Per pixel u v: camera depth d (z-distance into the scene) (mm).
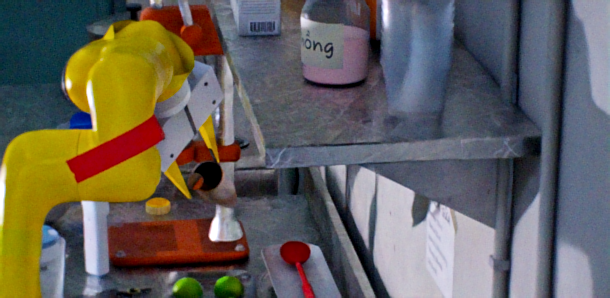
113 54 1785
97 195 1791
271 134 1559
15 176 1776
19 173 1776
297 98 1670
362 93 1687
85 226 2623
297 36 1902
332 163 1537
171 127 2064
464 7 1871
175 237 2763
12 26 5161
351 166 2705
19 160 1780
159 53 1887
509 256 1721
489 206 1704
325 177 3001
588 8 1419
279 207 2943
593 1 1404
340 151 1534
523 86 1637
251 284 2597
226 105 2686
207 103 2113
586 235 1453
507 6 1629
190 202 2966
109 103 1764
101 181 1778
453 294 1992
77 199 1801
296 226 2855
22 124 3203
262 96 1676
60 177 1778
